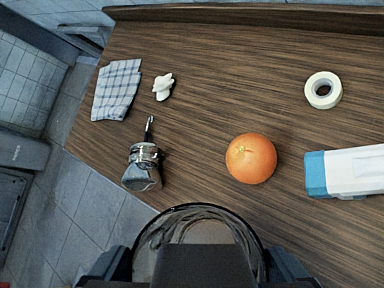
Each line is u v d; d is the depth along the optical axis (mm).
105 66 801
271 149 417
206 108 566
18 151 2108
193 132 569
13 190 2309
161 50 685
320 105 423
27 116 2365
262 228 445
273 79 498
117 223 1684
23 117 2342
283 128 467
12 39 2103
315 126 437
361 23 398
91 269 137
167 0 617
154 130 631
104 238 1716
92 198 1869
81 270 1767
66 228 1958
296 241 410
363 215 368
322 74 430
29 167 2217
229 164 429
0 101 2167
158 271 86
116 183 659
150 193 593
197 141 559
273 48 513
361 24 400
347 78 425
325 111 433
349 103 415
